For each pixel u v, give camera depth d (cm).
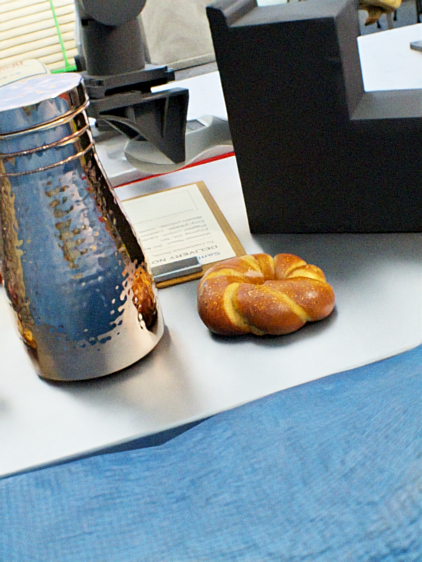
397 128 67.0
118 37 70.7
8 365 64.5
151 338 60.9
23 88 55.6
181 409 54.9
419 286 63.2
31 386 61.0
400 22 512.5
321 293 60.4
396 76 117.1
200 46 487.9
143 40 487.9
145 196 91.8
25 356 61.5
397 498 27.0
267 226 76.9
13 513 33.1
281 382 55.5
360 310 61.8
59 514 33.1
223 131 80.7
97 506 33.3
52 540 31.8
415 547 25.0
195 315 66.1
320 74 66.8
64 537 31.9
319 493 30.8
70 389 59.6
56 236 54.8
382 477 28.4
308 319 60.4
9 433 55.9
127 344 59.0
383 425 31.2
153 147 77.8
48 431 55.3
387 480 27.9
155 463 35.7
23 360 64.8
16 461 52.8
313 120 69.4
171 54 485.4
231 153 103.6
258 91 69.7
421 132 66.4
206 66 485.6
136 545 31.5
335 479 30.9
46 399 59.0
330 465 31.9
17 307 57.9
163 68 73.2
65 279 55.6
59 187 54.1
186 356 60.8
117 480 34.7
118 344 58.5
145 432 53.3
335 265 69.1
